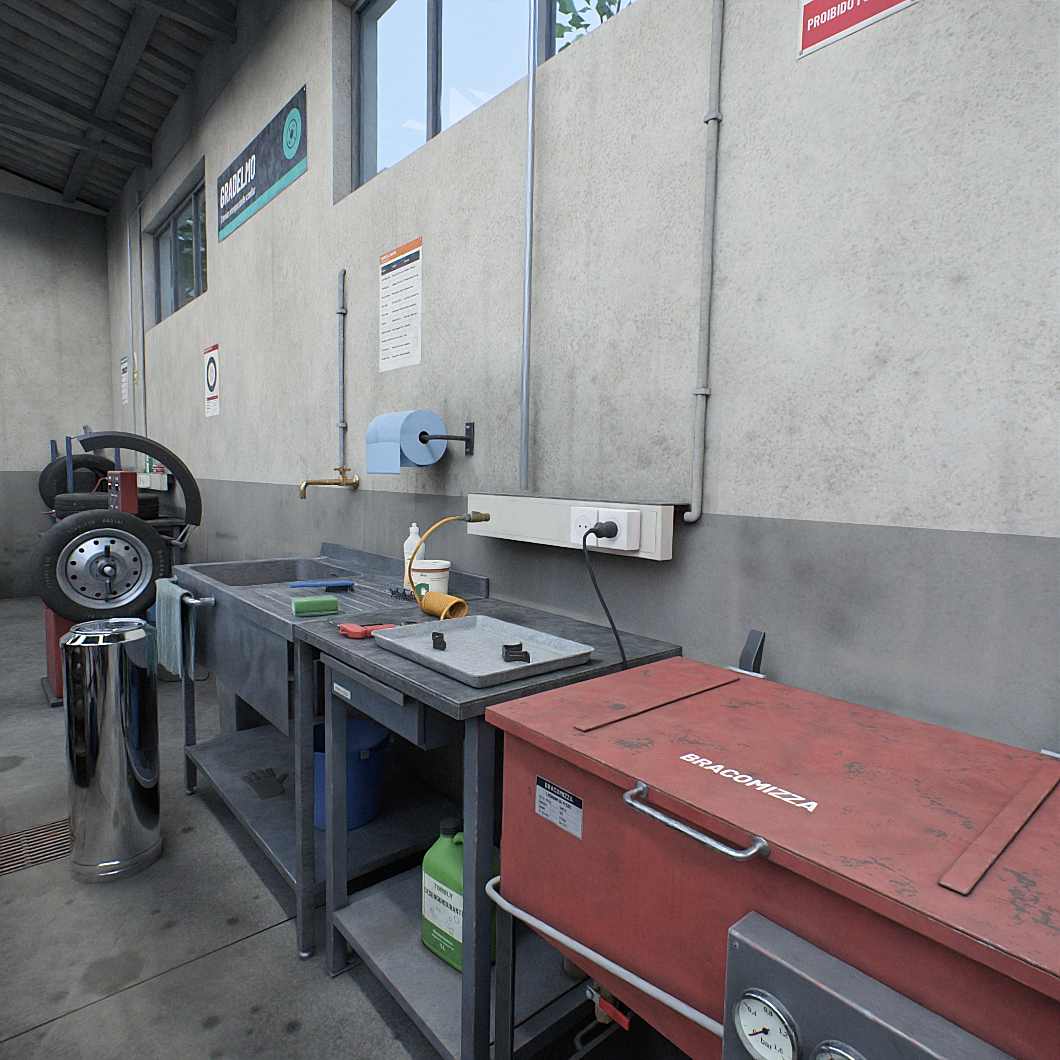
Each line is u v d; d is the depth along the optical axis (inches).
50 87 181.99
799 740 37.10
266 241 129.11
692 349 56.09
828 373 47.48
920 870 24.91
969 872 24.52
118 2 145.95
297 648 64.99
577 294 66.05
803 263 48.53
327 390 110.92
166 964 66.90
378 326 96.87
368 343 99.40
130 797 80.39
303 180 114.77
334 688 62.41
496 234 75.33
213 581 85.93
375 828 78.58
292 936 71.30
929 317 42.44
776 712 41.48
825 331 47.52
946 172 41.40
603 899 35.09
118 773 79.29
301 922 67.22
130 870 80.99
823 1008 24.06
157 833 84.47
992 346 39.94
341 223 104.51
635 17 59.19
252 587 82.87
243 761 95.73
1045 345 38.01
